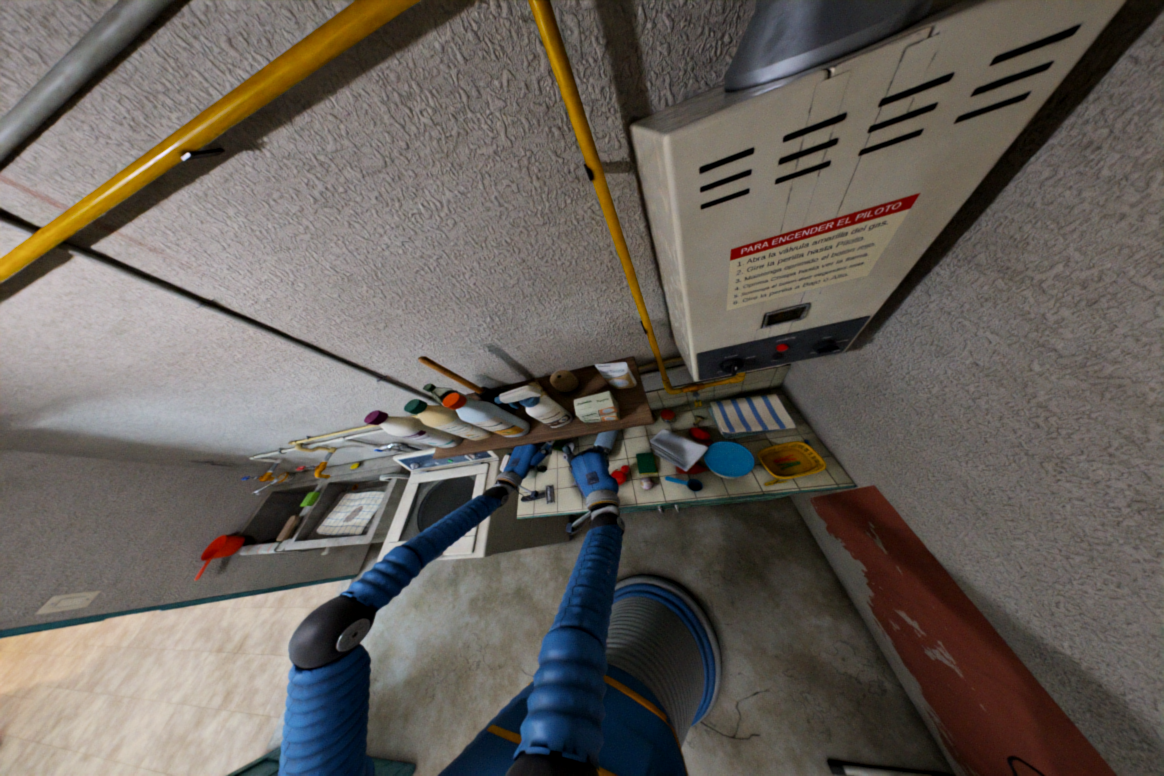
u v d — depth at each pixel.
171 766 1.642
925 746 0.947
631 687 0.708
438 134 0.353
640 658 0.875
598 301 0.634
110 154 0.348
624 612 1.153
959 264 0.386
